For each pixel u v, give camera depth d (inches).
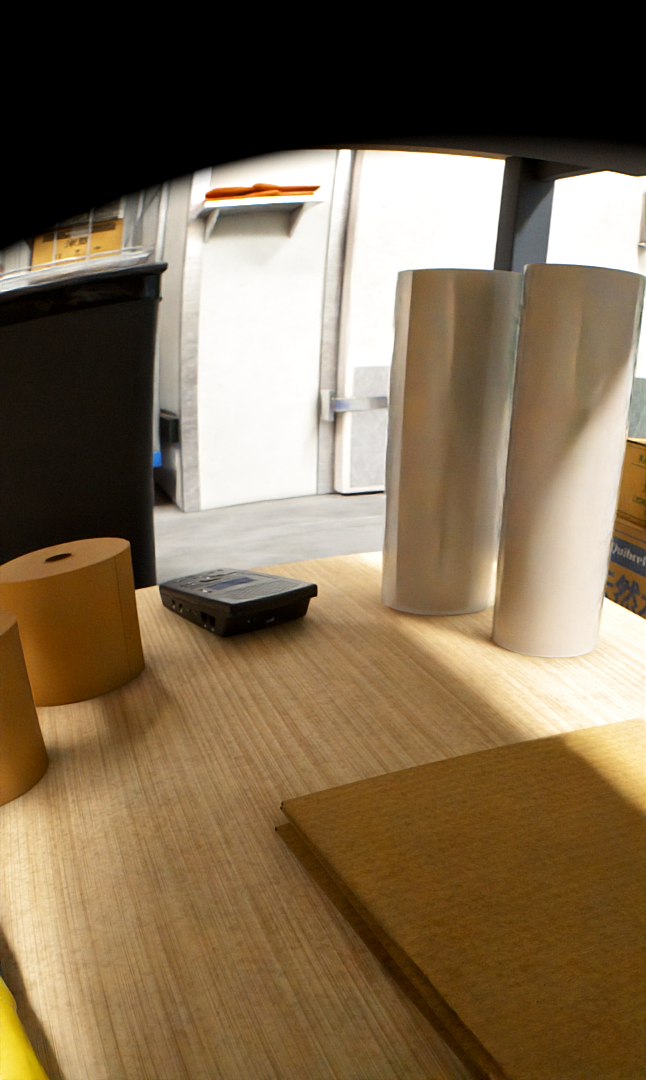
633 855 18.55
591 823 19.30
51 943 16.53
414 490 25.79
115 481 35.49
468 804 19.53
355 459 69.89
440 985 15.46
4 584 20.49
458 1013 15.01
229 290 50.73
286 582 28.23
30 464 32.10
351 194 44.24
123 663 24.56
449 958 15.96
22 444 30.85
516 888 17.49
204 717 23.48
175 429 63.12
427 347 21.46
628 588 40.17
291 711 23.81
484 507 26.72
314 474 72.29
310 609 30.09
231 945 16.79
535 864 18.09
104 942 16.64
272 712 23.74
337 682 25.29
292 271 51.24
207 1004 15.65
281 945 16.87
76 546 22.87
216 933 17.01
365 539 60.57
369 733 22.99
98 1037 14.88
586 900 17.37
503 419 24.21
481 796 19.79
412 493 25.91
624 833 19.12
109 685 24.57
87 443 32.75
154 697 24.45
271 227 45.65
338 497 73.24
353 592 31.64
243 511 69.19
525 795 19.94
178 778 21.06
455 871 17.76
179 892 17.85
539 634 26.70
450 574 28.49
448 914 16.81
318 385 63.87
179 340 54.21
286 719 23.45
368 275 52.40
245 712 23.72
